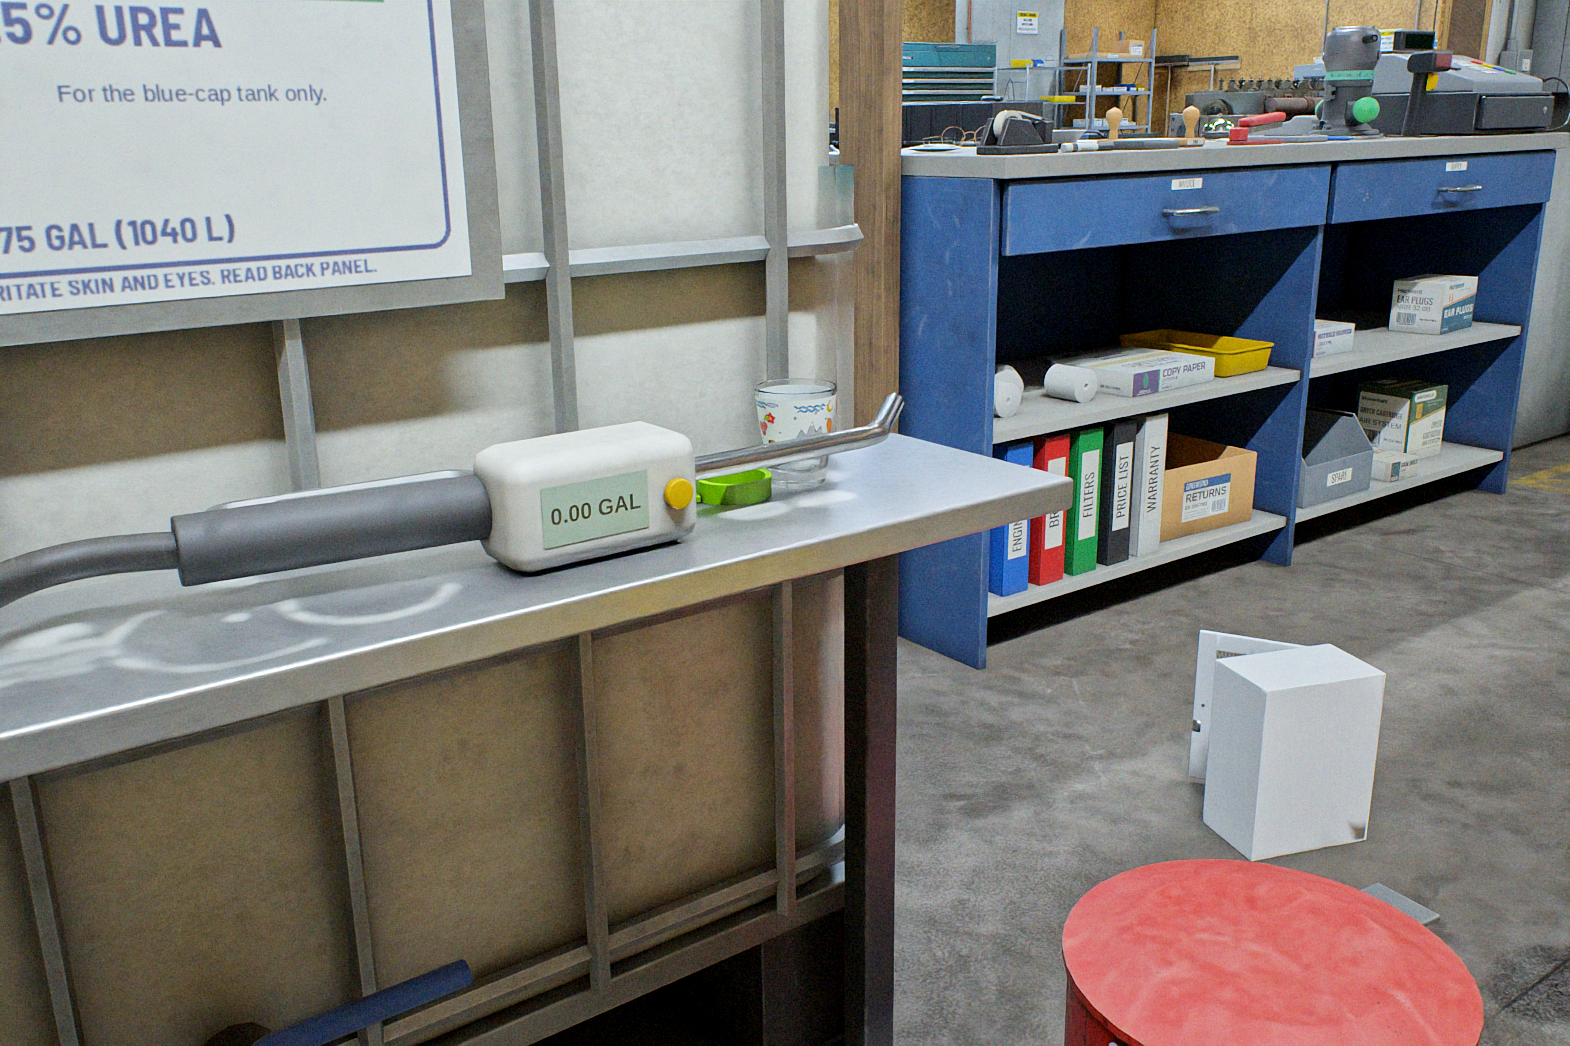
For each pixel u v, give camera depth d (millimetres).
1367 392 3628
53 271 633
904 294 2566
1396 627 2767
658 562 689
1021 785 2141
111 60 628
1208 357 2916
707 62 847
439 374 788
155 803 745
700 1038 1102
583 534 676
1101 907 1119
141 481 704
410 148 719
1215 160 2626
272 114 675
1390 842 1958
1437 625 2773
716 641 953
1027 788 2131
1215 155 2622
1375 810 2046
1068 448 2649
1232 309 3137
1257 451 3151
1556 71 3658
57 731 517
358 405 763
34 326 634
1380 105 3370
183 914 768
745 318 907
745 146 877
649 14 816
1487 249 3614
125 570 614
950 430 2532
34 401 667
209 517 617
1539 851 1925
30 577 588
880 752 996
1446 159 3134
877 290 2553
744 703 981
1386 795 2090
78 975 741
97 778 724
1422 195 3108
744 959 1055
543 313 818
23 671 564
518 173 789
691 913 970
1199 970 1018
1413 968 1021
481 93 736
